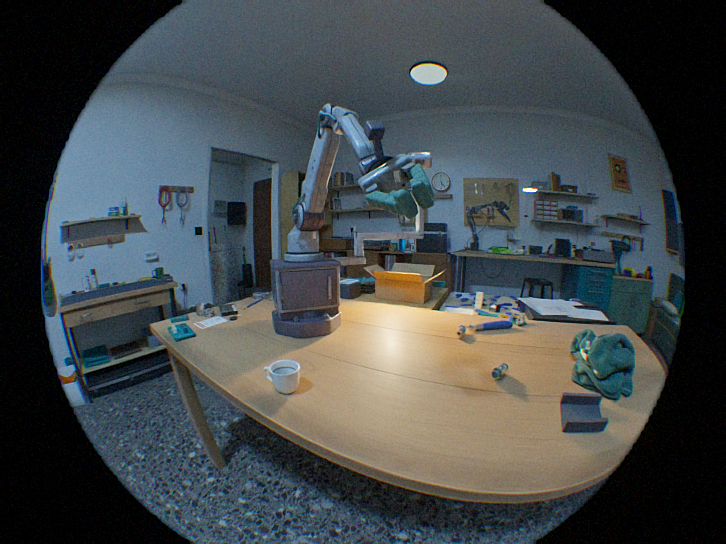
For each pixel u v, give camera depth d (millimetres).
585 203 2167
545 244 2514
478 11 928
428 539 504
